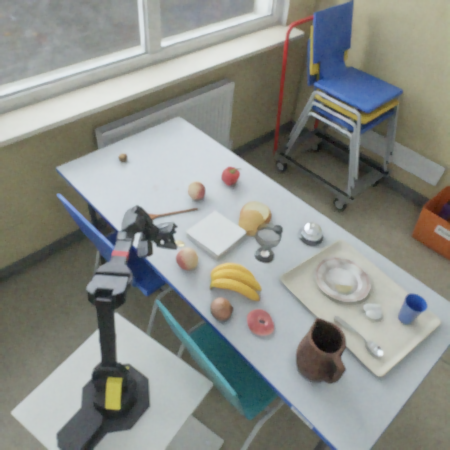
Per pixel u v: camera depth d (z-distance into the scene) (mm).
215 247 1557
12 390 1900
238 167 1943
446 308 1467
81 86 2039
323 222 1726
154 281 1808
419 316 1434
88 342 1410
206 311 1397
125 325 1463
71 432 1164
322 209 2867
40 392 1287
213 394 1944
